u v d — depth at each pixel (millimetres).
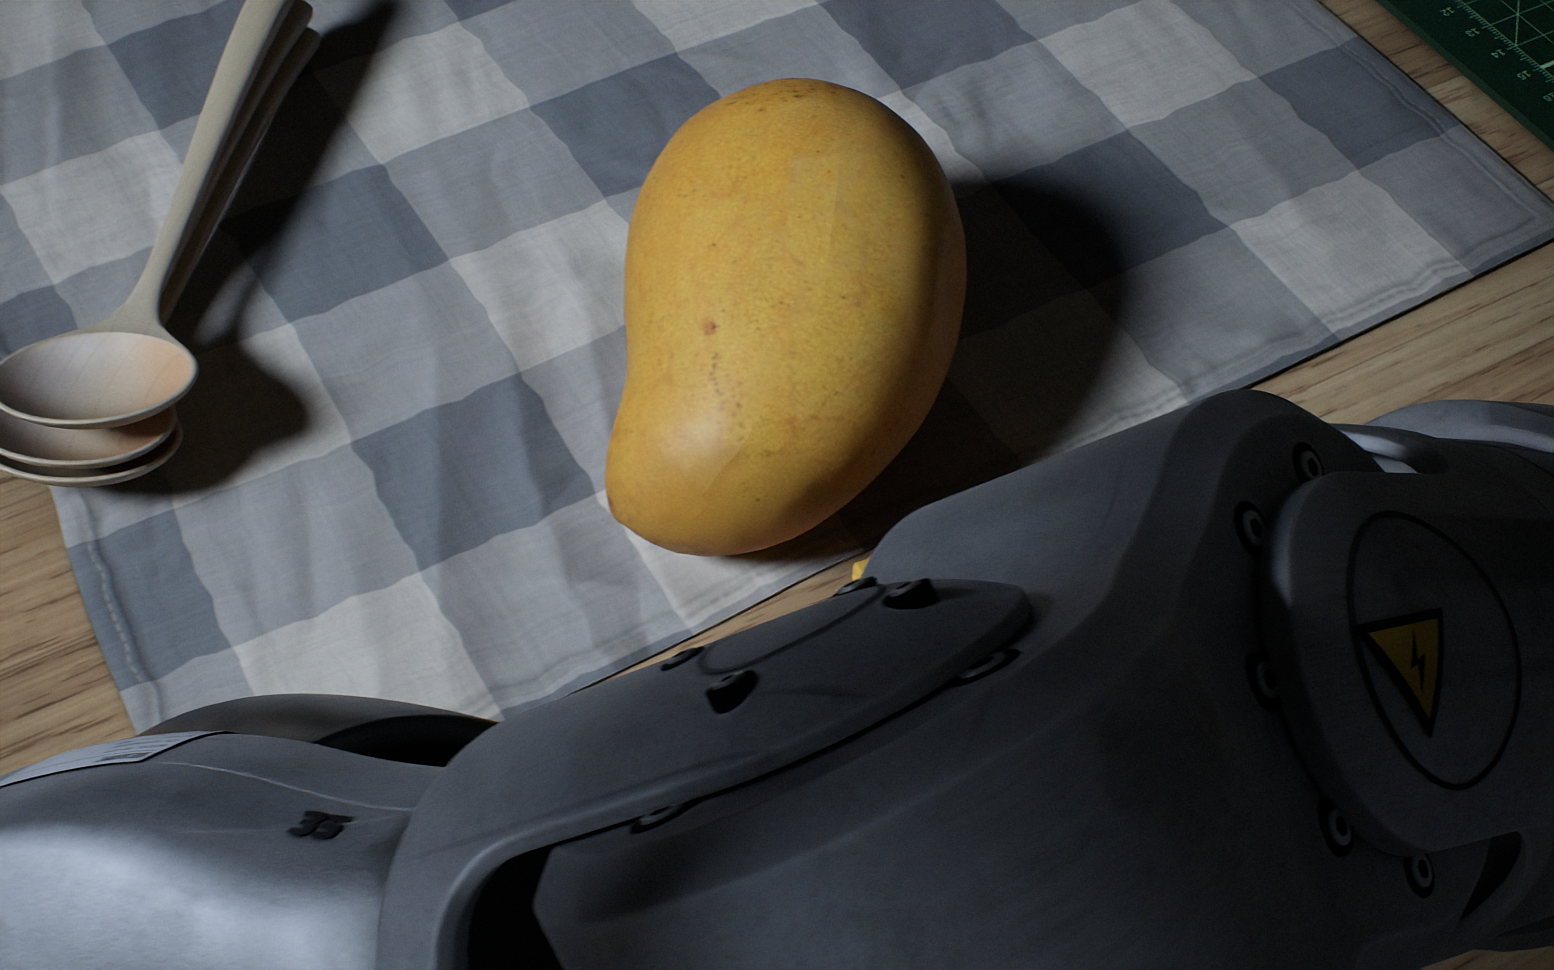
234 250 545
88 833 216
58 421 468
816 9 605
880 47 595
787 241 462
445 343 525
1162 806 168
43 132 572
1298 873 183
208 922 206
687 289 464
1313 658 197
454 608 476
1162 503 201
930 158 487
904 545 225
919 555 221
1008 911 161
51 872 217
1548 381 523
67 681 464
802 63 590
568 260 543
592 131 573
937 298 470
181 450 503
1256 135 574
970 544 216
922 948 161
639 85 584
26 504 494
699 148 481
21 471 475
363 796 217
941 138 572
